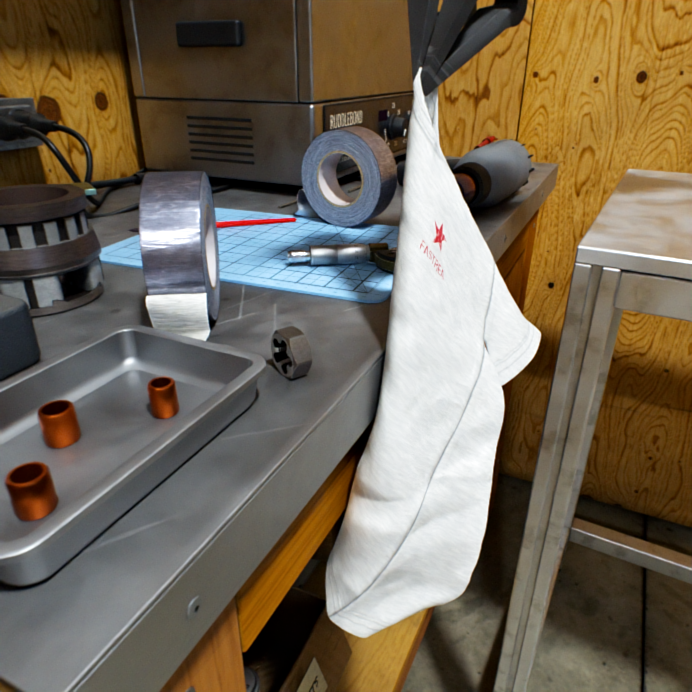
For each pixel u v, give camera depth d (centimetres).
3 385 27.7
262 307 43.2
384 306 43.5
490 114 116.1
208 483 25.2
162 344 32.9
